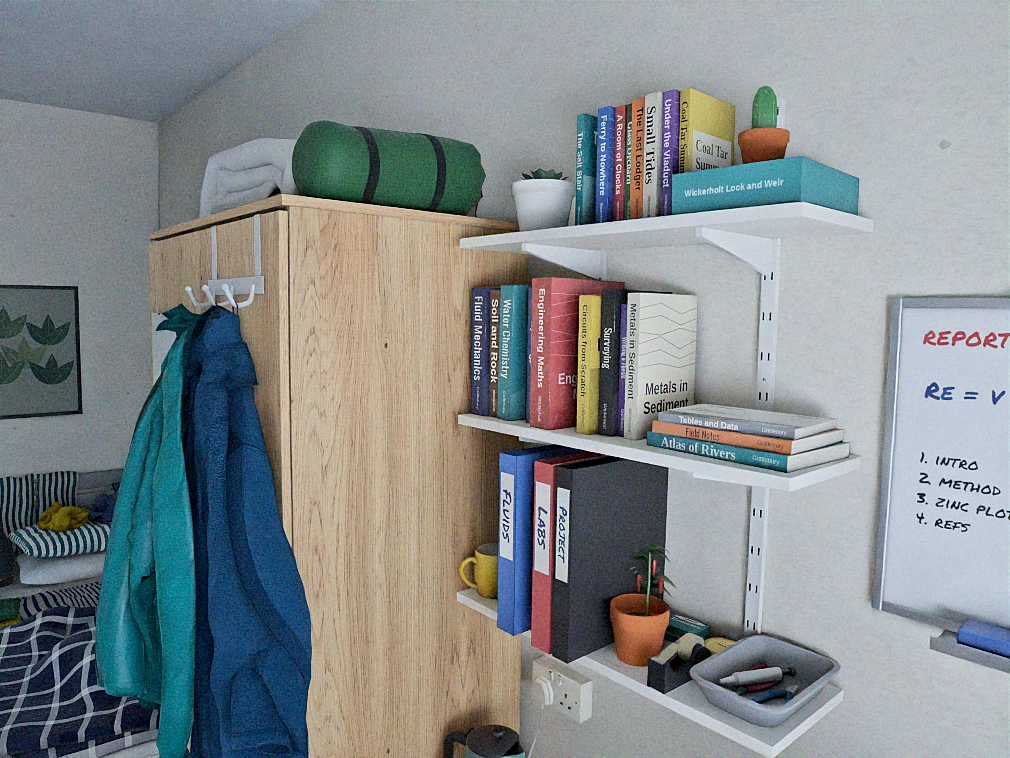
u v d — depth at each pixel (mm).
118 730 1905
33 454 3332
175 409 1176
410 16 1842
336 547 1267
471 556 1393
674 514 1286
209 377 1141
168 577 1142
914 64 945
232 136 2816
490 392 1352
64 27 2337
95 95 3111
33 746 1812
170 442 1165
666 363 1162
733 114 1123
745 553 1180
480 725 1532
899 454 978
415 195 1353
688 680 1071
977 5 883
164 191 3546
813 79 1053
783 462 905
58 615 2492
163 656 1158
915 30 941
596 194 1169
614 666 1119
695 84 1209
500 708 1569
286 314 1176
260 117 2599
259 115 2605
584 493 1122
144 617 1189
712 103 1081
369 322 1278
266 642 1103
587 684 1447
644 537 1237
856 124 1010
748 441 955
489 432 1487
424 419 1374
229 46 2535
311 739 1260
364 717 1332
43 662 2142
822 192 909
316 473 1231
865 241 1009
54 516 3082
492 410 1350
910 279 966
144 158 3560
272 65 2503
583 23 1393
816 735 1095
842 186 952
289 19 2297
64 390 3394
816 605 1089
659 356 1148
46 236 3301
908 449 969
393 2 1900
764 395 1129
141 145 3546
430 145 1363
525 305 1303
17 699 2005
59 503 3158
